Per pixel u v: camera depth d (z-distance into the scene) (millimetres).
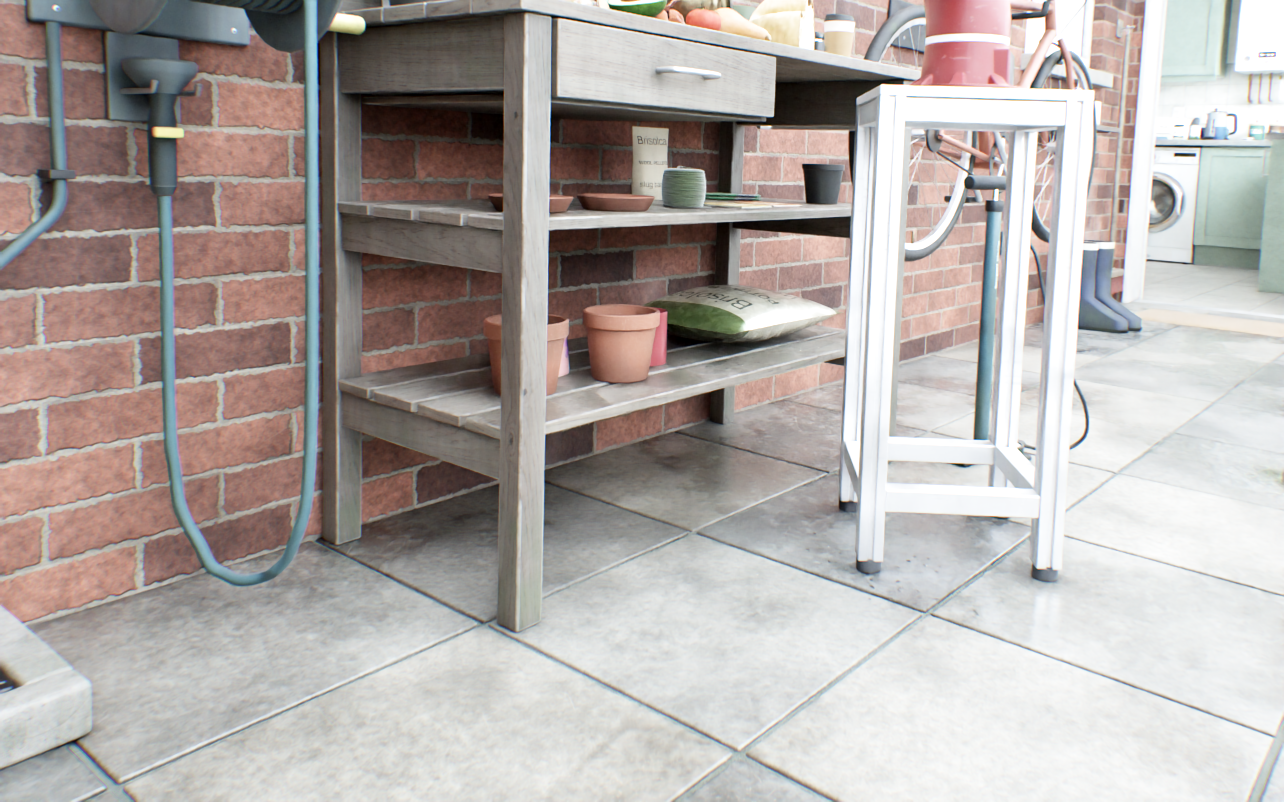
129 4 1174
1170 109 7721
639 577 1529
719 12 1722
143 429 1427
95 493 1387
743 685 1229
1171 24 7400
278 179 1545
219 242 1484
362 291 1675
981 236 3663
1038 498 1555
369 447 1714
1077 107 1498
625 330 1598
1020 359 1807
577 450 2109
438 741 1096
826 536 1719
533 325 1312
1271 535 1812
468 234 1370
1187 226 7178
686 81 1495
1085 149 1497
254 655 1269
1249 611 1496
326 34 1547
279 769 1044
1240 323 4328
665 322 1775
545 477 1982
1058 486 1551
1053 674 1283
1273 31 7008
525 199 1282
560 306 2033
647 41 1421
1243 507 1958
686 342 2003
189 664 1245
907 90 1492
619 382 1624
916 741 1123
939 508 1559
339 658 1265
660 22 1440
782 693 1214
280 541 1604
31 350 1312
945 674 1271
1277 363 3491
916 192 3226
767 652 1312
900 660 1302
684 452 2179
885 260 1526
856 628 1387
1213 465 2234
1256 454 2337
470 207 1523
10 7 1262
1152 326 4217
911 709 1188
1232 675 1304
